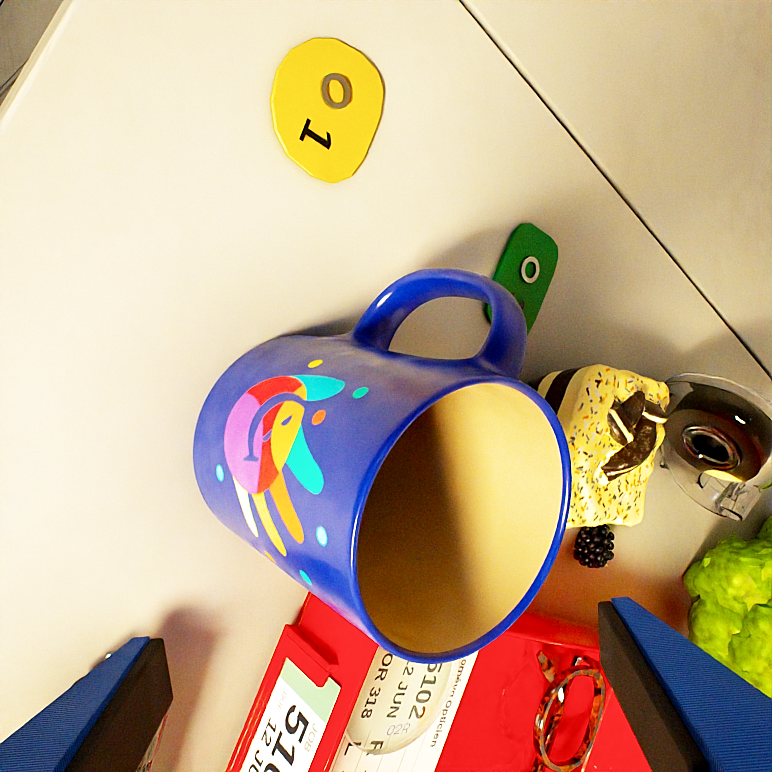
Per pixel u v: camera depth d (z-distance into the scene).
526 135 0.311
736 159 0.424
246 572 0.261
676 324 0.414
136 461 0.228
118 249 0.213
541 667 0.365
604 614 0.094
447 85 0.279
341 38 0.247
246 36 0.226
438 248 0.291
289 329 0.254
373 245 0.271
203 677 0.257
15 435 0.204
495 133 0.300
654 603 0.456
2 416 0.201
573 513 0.313
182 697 0.253
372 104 0.257
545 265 0.331
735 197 0.431
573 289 0.350
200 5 0.216
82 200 0.205
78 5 0.195
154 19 0.208
